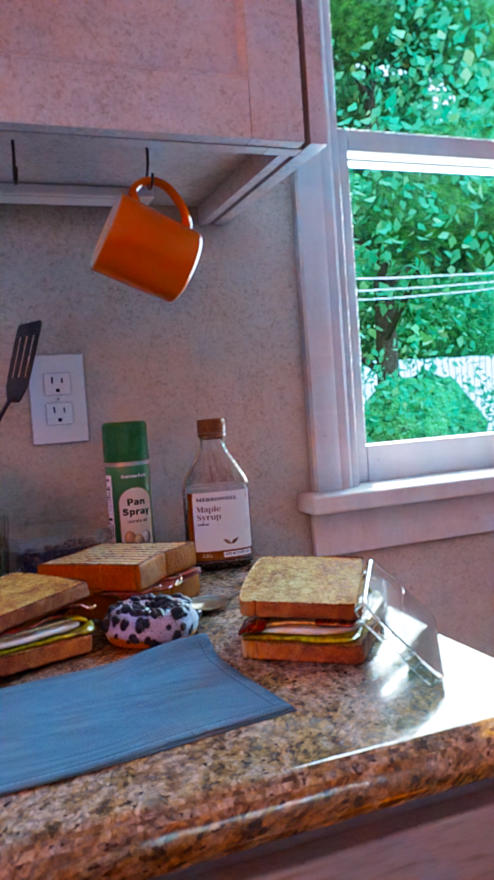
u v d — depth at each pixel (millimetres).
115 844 356
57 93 652
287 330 1087
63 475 976
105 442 911
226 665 562
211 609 712
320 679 528
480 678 509
